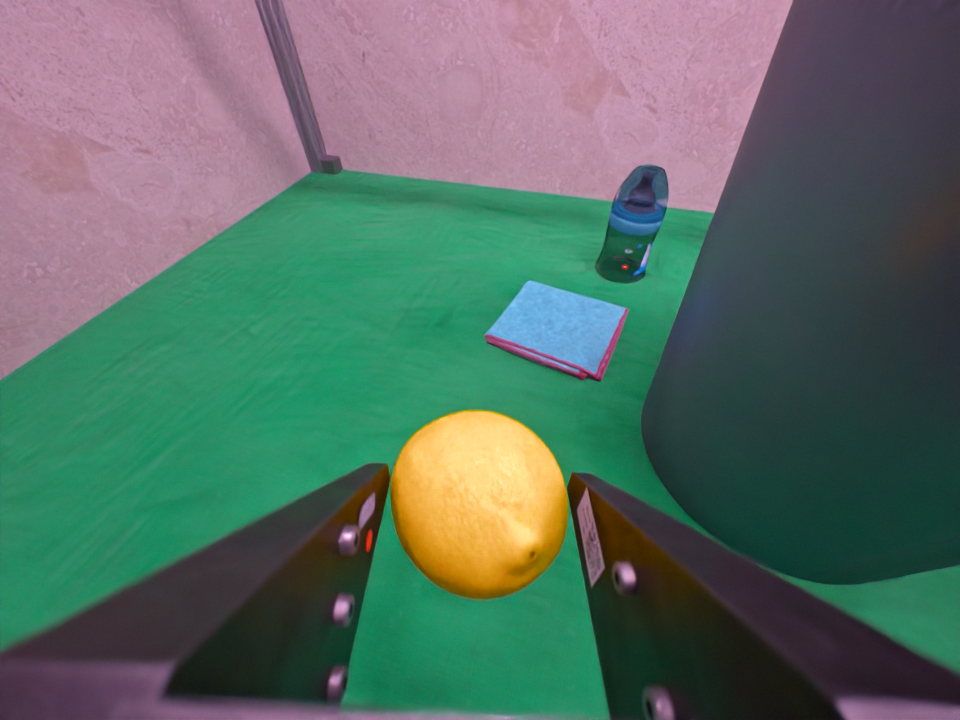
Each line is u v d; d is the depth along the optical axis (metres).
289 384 0.397
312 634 0.071
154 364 0.423
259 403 0.382
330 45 0.623
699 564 0.064
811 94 0.140
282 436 0.355
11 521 0.309
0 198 0.386
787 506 0.215
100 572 0.281
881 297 0.134
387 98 0.653
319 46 0.630
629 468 0.322
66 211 0.436
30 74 0.387
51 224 0.426
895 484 0.166
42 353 0.441
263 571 0.055
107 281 0.488
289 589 0.060
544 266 0.525
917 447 0.150
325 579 0.076
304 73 0.669
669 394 0.277
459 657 0.241
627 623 0.082
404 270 0.530
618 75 0.529
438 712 0.224
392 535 0.292
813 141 0.141
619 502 0.097
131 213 0.496
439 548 0.111
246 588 0.050
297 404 0.379
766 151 0.165
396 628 0.252
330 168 0.756
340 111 0.696
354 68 0.636
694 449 0.258
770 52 0.466
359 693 0.231
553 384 0.386
